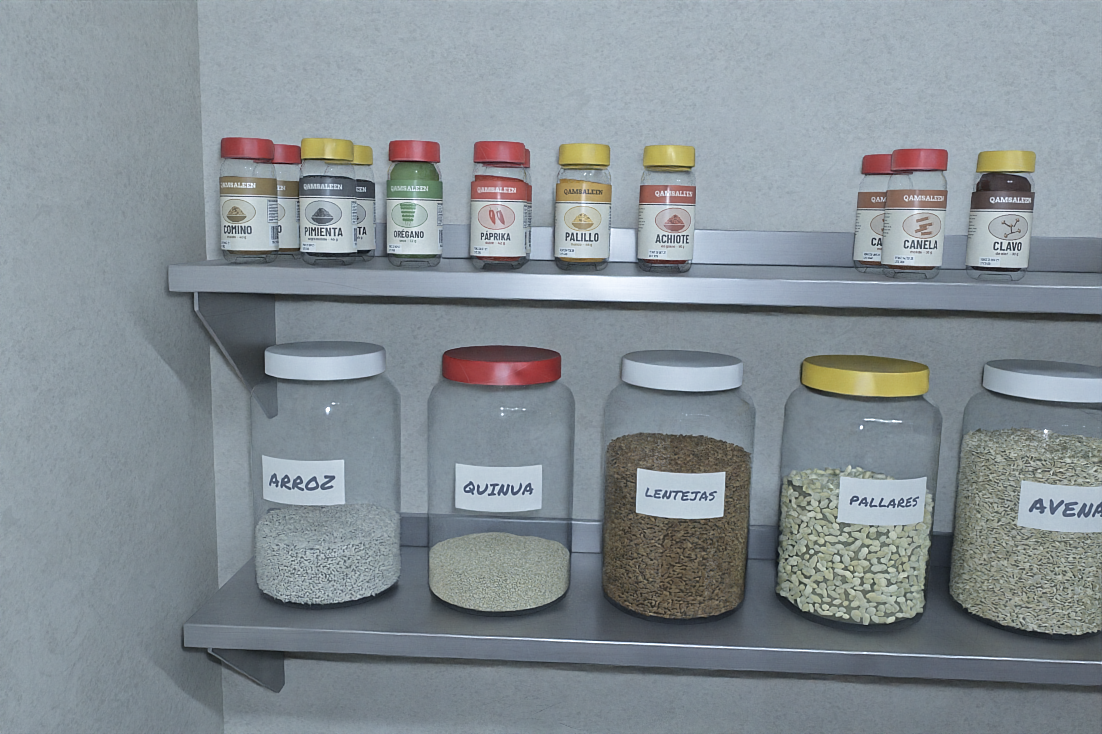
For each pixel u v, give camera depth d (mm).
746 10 918
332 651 807
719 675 1026
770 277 754
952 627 835
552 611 851
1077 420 963
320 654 1046
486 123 947
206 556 1004
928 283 734
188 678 967
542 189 955
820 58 921
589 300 750
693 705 1033
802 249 939
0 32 638
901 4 910
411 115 950
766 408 978
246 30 945
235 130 961
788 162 938
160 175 875
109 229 787
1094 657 782
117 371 806
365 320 985
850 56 920
